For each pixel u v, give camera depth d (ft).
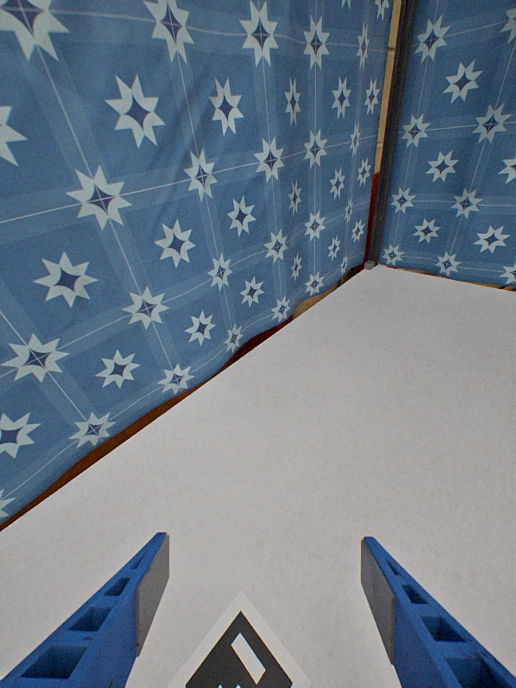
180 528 0.955
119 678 0.240
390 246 2.294
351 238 2.248
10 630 0.794
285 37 1.153
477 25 1.452
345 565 0.825
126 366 1.213
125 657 0.251
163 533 0.353
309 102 1.423
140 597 0.273
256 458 1.127
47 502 1.080
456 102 1.645
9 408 0.945
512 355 1.412
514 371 1.329
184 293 1.235
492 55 1.468
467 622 0.706
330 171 1.687
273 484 1.037
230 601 0.790
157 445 1.229
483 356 1.430
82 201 0.885
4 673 0.727
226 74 1.074
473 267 1.970
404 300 1.934
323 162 1.629
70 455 1.175
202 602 0.795
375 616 0.303
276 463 1.101
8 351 0.892
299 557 0.853
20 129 0.738
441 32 1.527
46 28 0.697
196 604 0.794
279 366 1.545
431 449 1.074
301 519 0.934
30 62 0.704
